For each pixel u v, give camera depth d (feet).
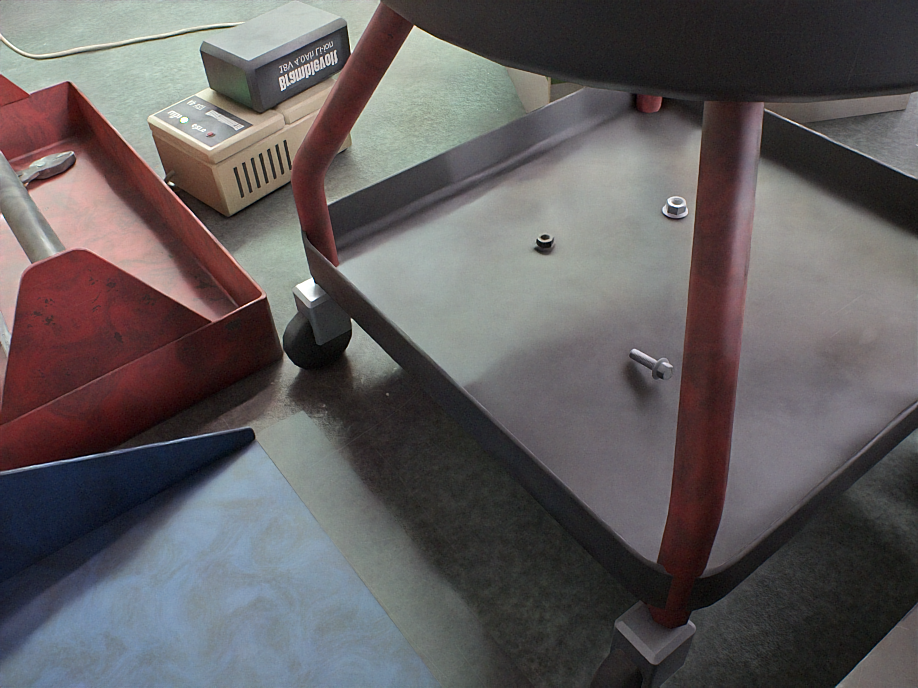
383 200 1.803
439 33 0.935
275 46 2.237
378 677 1.360
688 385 0.964
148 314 1.628
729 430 0.967
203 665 1.392
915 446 1.645
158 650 1.416
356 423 1.771
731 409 0.962
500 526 1.569
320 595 1.473
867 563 1.469
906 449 1.641
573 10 0.802
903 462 1.619
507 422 1.408
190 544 1.564
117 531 1.594
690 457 0.970
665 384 1.449
